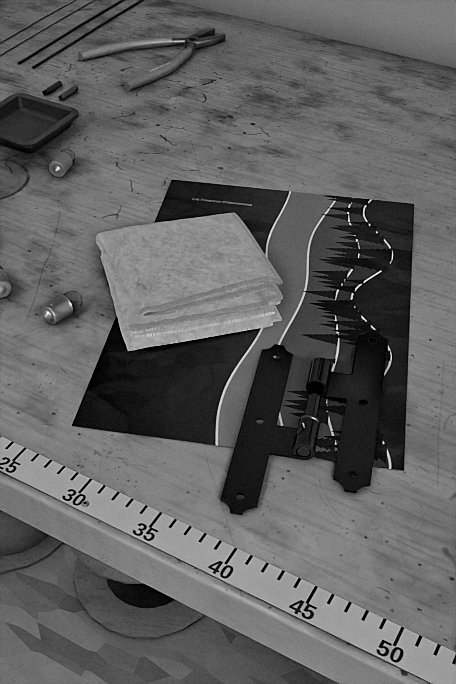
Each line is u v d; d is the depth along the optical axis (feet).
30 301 2.216
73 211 2.504
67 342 2.108
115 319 2.165
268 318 2.147
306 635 1.572
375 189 2.598
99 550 1.773
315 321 2.165
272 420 1.914
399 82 3.091
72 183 2.608
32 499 1.787
